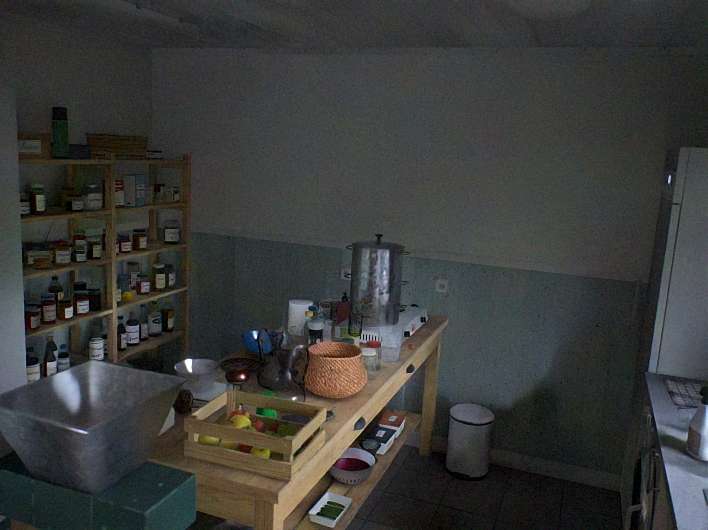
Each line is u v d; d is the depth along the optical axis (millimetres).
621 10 2486
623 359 3505
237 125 4148
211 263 4376
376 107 3796
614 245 3437
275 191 4120
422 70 3666
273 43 3790
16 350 2925
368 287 3151
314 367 2483
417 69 3676
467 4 2526
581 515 3349
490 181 3622
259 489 1821
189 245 4388
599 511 3397
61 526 1547
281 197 4111
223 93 4150
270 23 3158
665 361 2864
